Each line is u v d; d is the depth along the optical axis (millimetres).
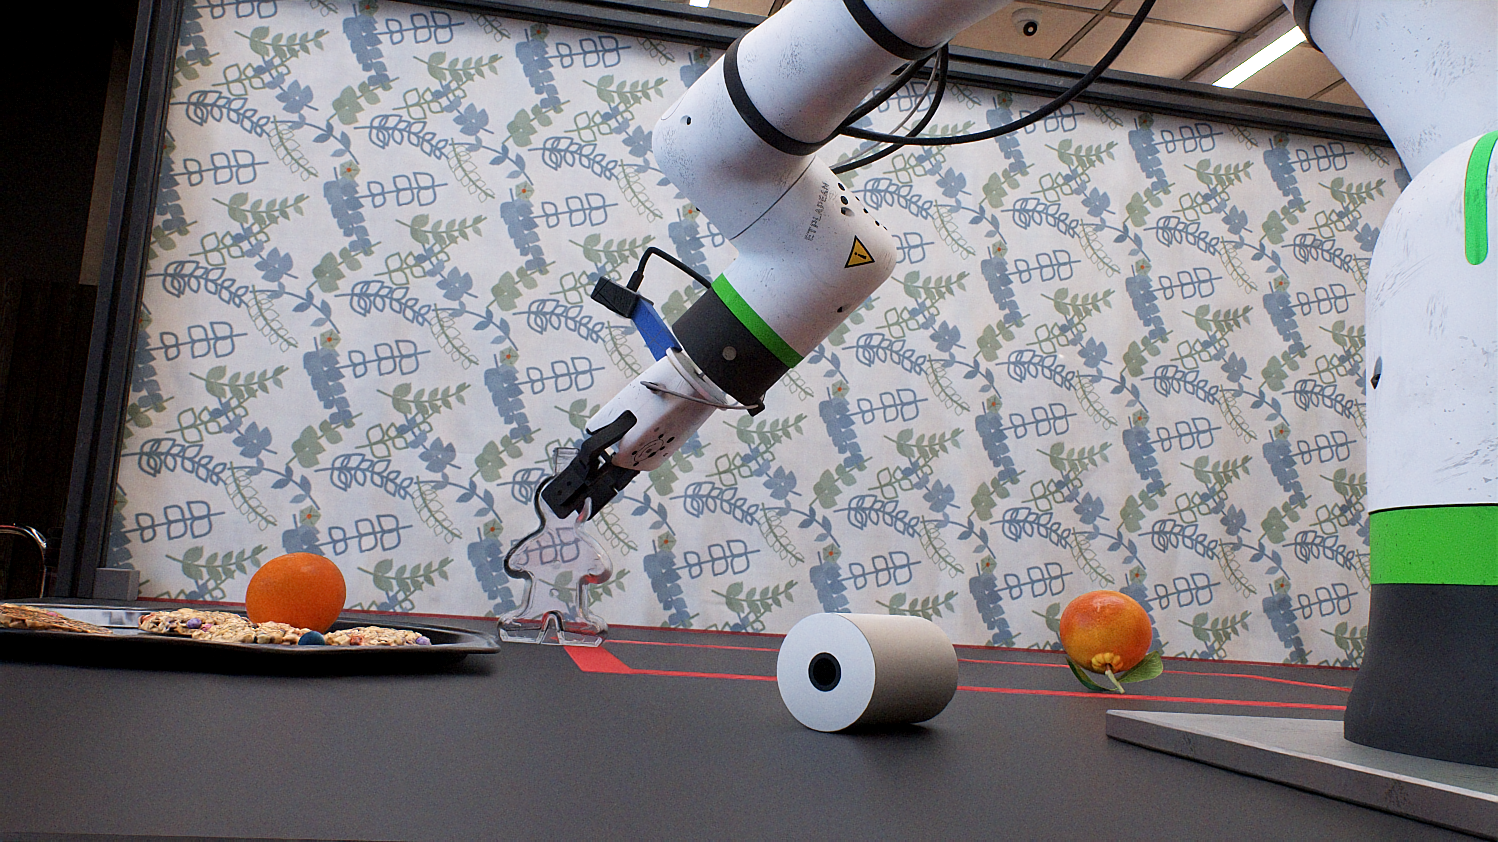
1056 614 1682
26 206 5273
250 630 780
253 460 1507
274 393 1521
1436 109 692
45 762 335
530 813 308
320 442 1525
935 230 1723
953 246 1727
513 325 1589
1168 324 1776
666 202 1653
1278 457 1781
